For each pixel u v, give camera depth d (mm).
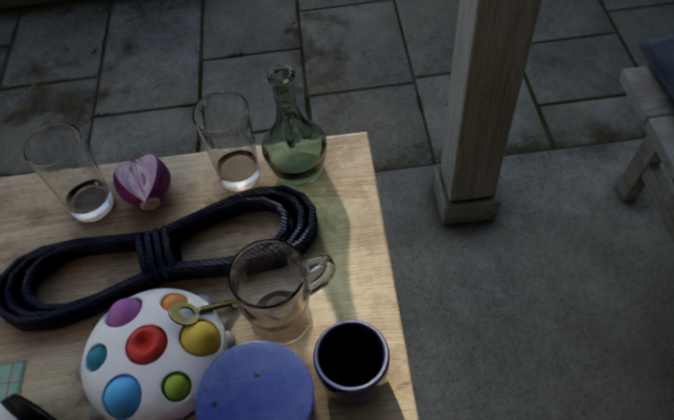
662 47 1348
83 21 2289
